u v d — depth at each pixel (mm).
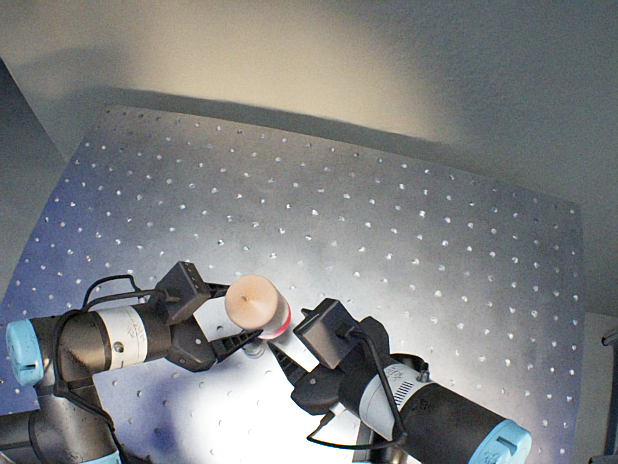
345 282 770
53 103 1253
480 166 1054
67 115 1302
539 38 672
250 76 987
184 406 665
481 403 660
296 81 969
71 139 1440
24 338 307
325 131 1103
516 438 238
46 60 1057
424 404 296
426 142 1037
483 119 911
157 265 785
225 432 646
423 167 886
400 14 735
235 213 836
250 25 846
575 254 796
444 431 269
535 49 698
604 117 766
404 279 771
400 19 746
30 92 1218
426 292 759
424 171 882
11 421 307
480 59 769
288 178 873
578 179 968
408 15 732
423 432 281
